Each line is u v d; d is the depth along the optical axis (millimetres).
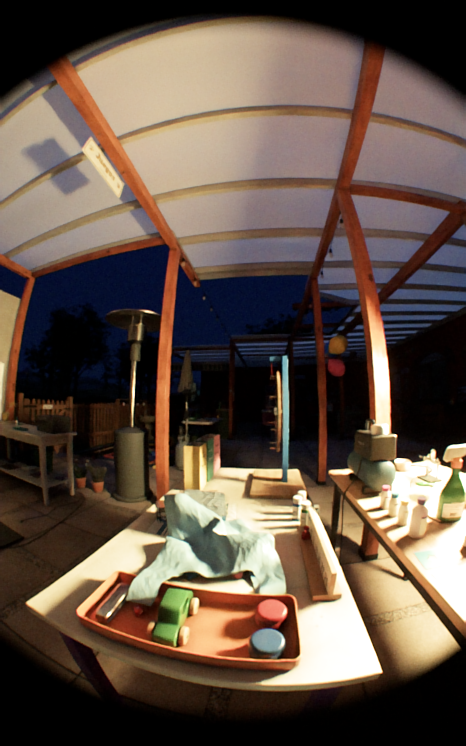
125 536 523
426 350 6136
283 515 700
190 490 862
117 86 736
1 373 1205
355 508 741
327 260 3009
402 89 620
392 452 705
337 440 5990
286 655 184
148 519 642
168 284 2431
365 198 1813
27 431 1836
